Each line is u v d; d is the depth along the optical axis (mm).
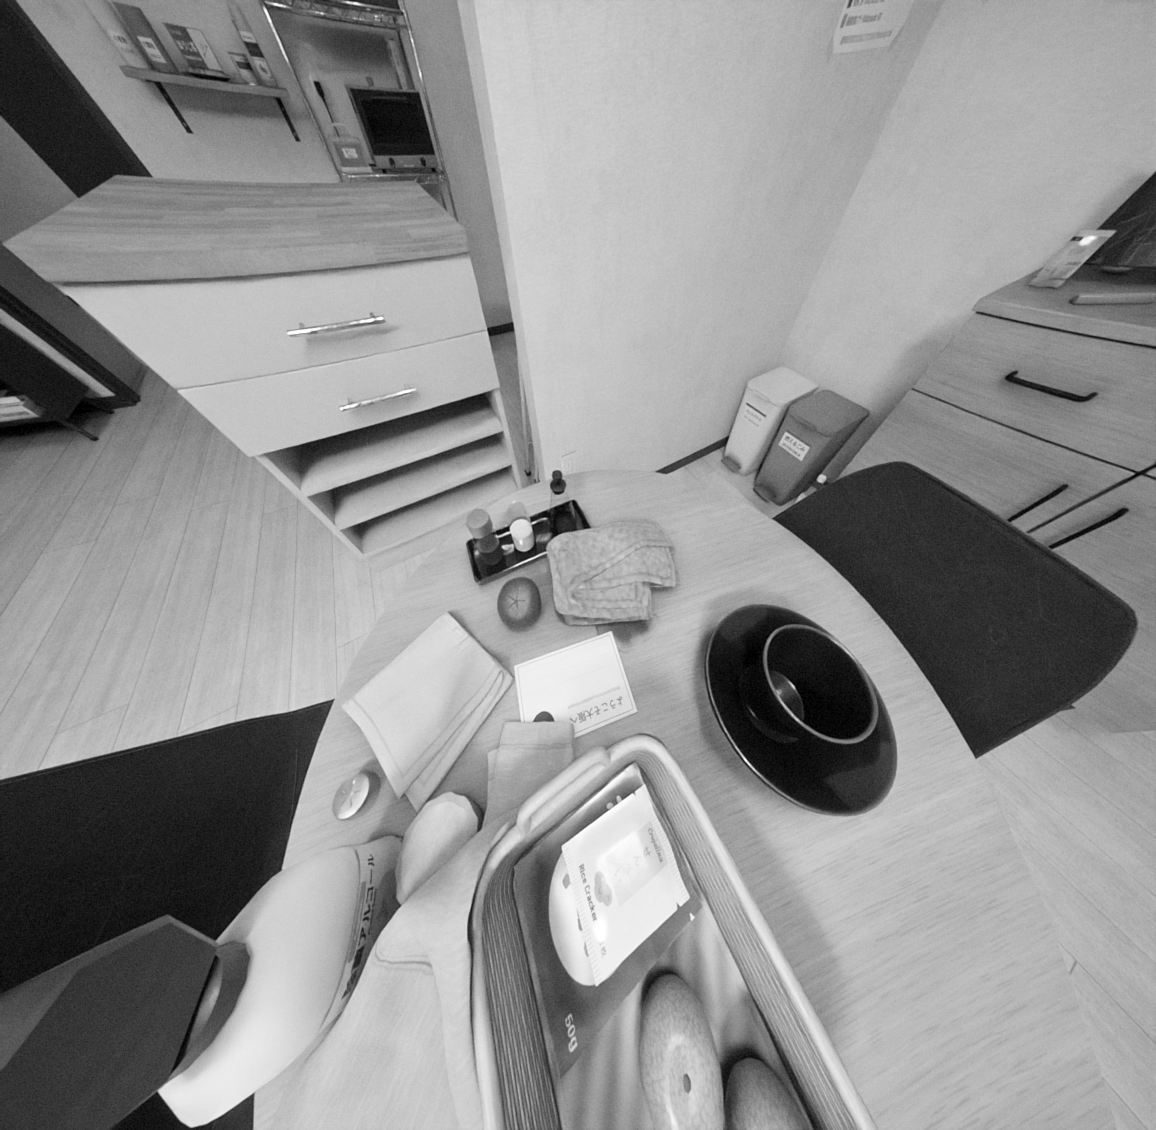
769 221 1053
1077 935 797
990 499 905
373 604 1264
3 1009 123
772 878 289
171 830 438
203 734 462
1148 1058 721
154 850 425
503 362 2433
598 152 713
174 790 441
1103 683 874
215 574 1350
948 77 965
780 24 763
